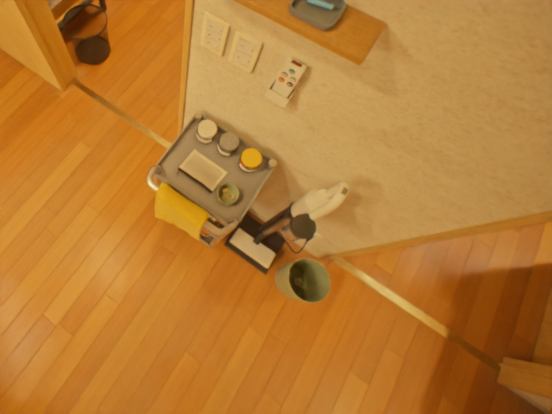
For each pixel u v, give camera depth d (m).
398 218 1.035
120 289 1.704
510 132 0.611
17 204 1.878
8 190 1.909
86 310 1.668
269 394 1.529
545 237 1.788
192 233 1.117
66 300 1.686
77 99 2.138
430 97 0.655
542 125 0.568
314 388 1.537
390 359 1.579
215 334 1.623
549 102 0.535
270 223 1.584
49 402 1.522
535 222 0.720
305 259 1.549
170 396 1.528
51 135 2.041
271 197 1.517
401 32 0.592
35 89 2.169
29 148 2.009
